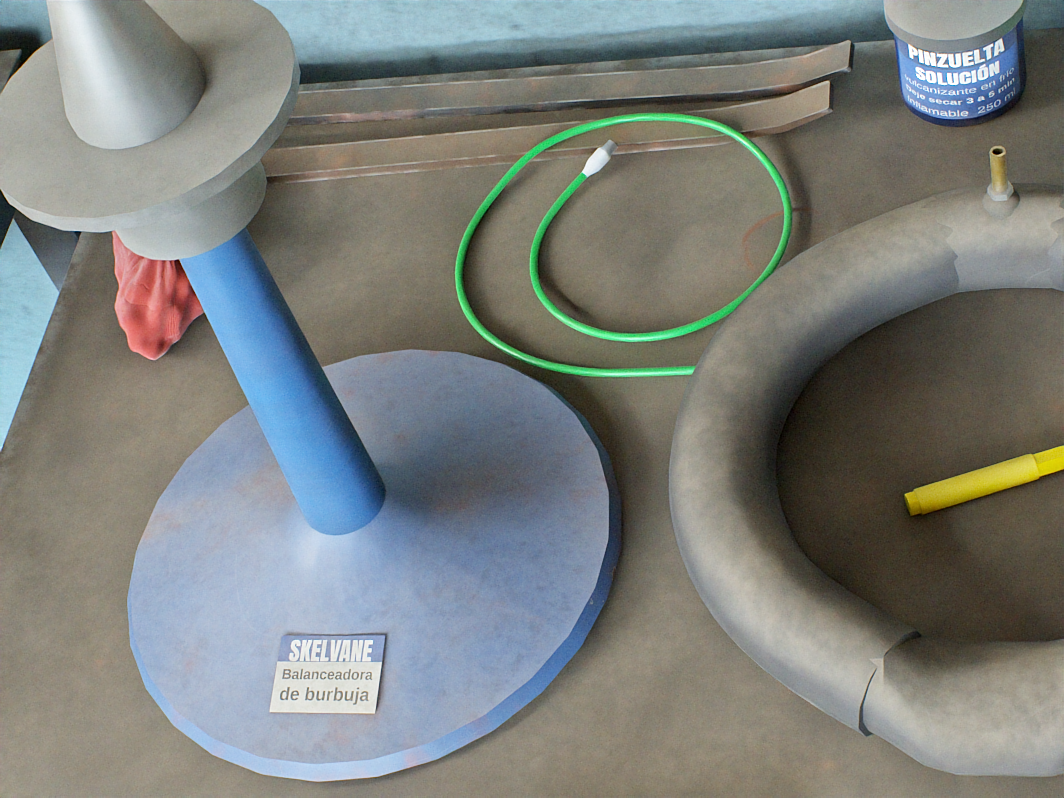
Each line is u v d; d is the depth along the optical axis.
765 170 1.176
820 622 0.917
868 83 1.201
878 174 1.154
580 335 1.129
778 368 1.026
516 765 0.969
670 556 1.023
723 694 0.967
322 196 1.249
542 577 1.012
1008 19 1.105
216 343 1.191
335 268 1.207
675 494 0.994
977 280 1.057
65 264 1.455
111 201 0.782
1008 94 1.150
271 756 0.989
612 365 1.111
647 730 0.964
